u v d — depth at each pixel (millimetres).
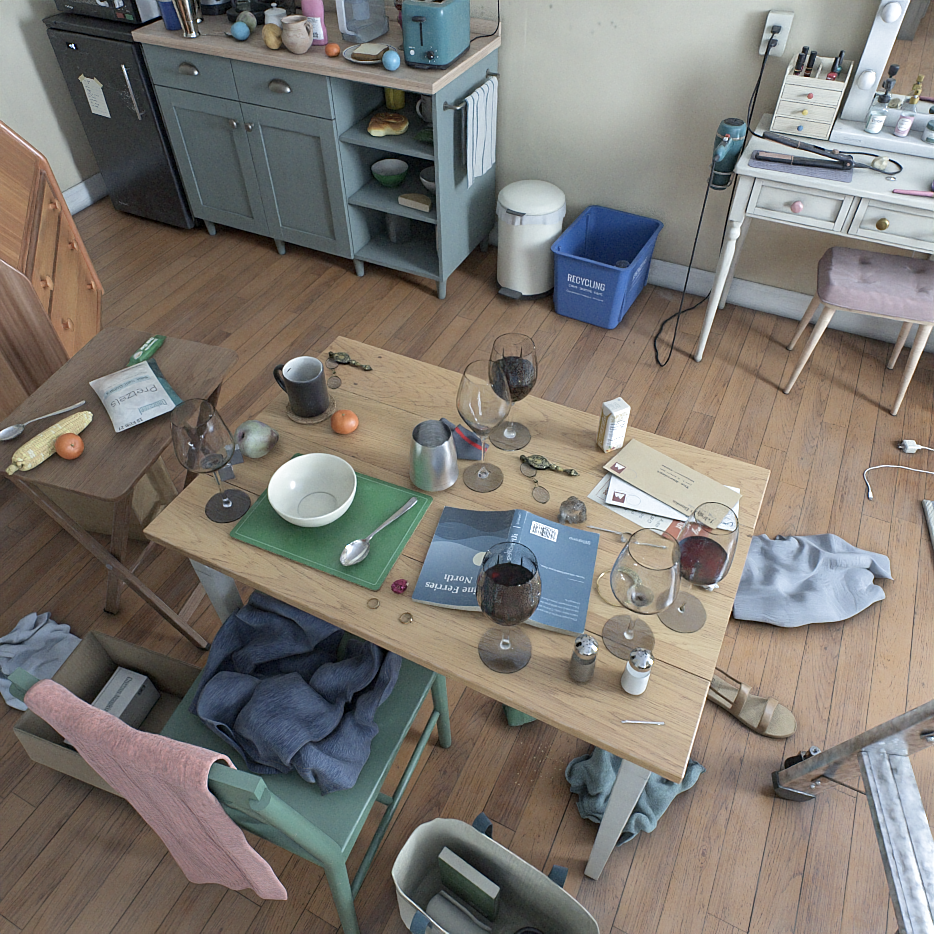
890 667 1867
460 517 1261
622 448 1385
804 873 1546
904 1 2053
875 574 2019
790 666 1873
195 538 1250
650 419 2512
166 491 2221
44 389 1646
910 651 1897
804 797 1623
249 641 1384
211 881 1248
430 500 1294
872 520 2196
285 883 1545
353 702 1310
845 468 2343
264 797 849
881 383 2626
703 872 1549
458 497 1306
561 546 1206
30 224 2103
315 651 1374
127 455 1499
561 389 2626
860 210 2114
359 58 2481
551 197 2766
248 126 2792
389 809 1447
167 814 977
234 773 841
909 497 2257
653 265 3025
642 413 2533
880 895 1516
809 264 2746
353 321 2926
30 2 3084
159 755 845
